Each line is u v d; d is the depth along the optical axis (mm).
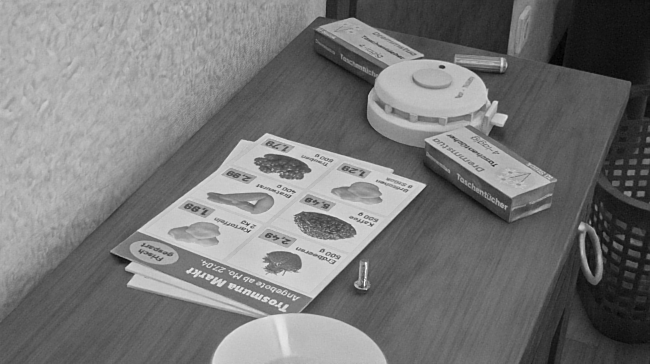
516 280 859
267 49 1171
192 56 1012
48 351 764
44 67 795
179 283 828
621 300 2082
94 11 840
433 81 1032
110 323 793
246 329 759
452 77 1051
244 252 863
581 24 2569
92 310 803
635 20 2510
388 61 1098
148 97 953
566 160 1011
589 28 2554
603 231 2060
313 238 883
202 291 822
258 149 990
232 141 1009
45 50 791
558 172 993
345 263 858
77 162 869
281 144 999
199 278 833
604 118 1081
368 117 1051
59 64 812
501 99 1101
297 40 1187
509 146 1027
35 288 821
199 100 1048
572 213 940
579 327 2164
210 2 1020
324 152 991
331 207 920
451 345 792
